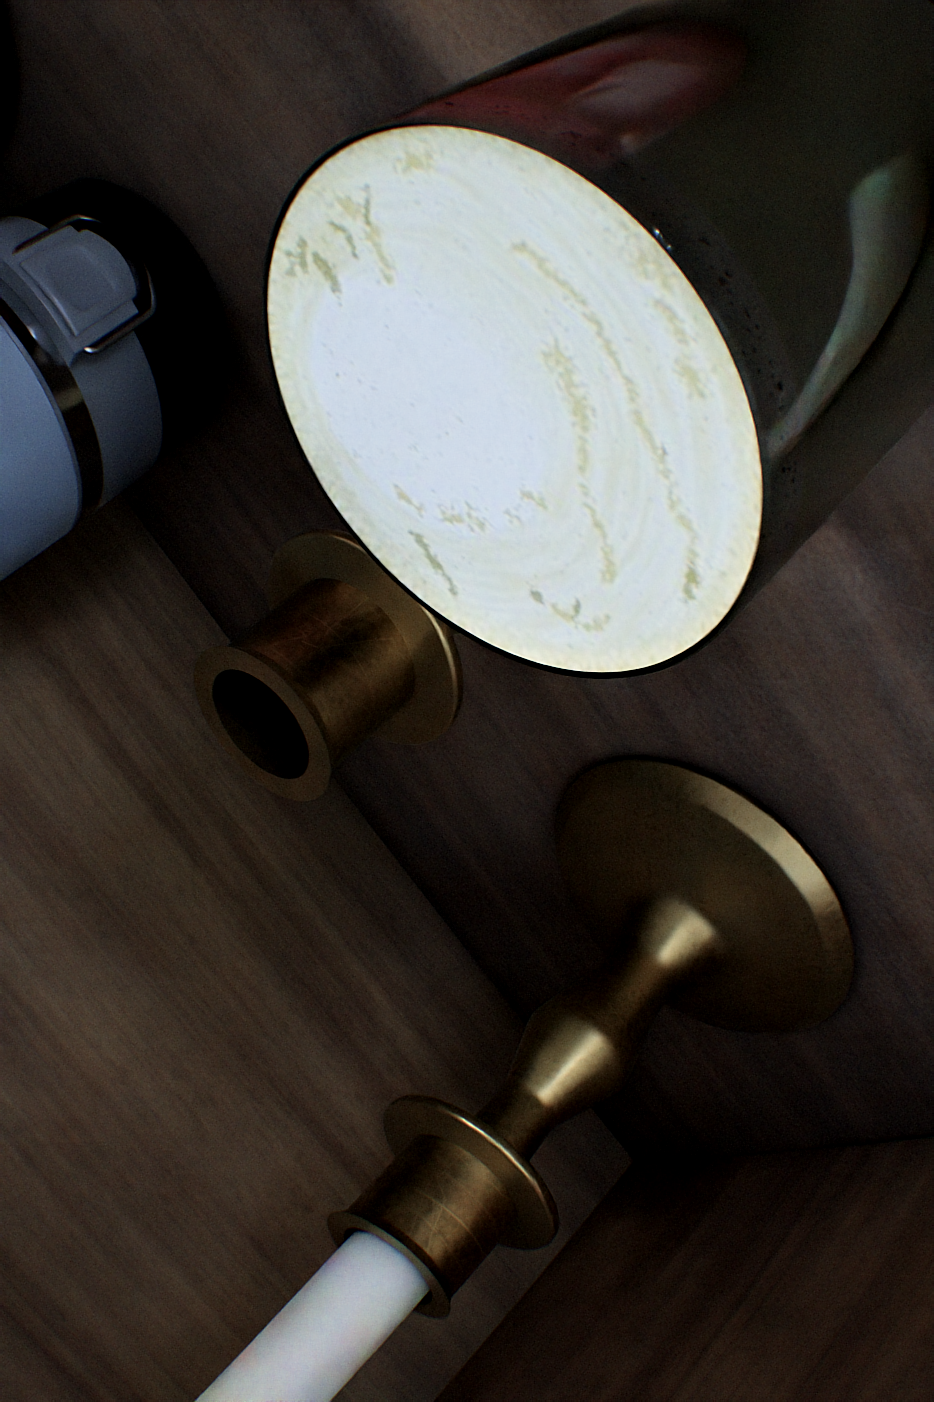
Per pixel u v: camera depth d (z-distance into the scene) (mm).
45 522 369
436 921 489
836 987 383
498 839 448
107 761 444
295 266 211
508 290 190
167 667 463
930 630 312
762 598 336
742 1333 375
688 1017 440
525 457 205
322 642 287
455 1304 455
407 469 220
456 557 225
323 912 469
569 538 208
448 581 229
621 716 386
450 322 199
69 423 359
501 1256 468
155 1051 428
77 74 375
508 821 440
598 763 402
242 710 304
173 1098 427
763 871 371
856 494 305
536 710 405
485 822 447
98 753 443
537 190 178
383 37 311
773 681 348
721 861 375
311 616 291
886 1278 356
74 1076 413
